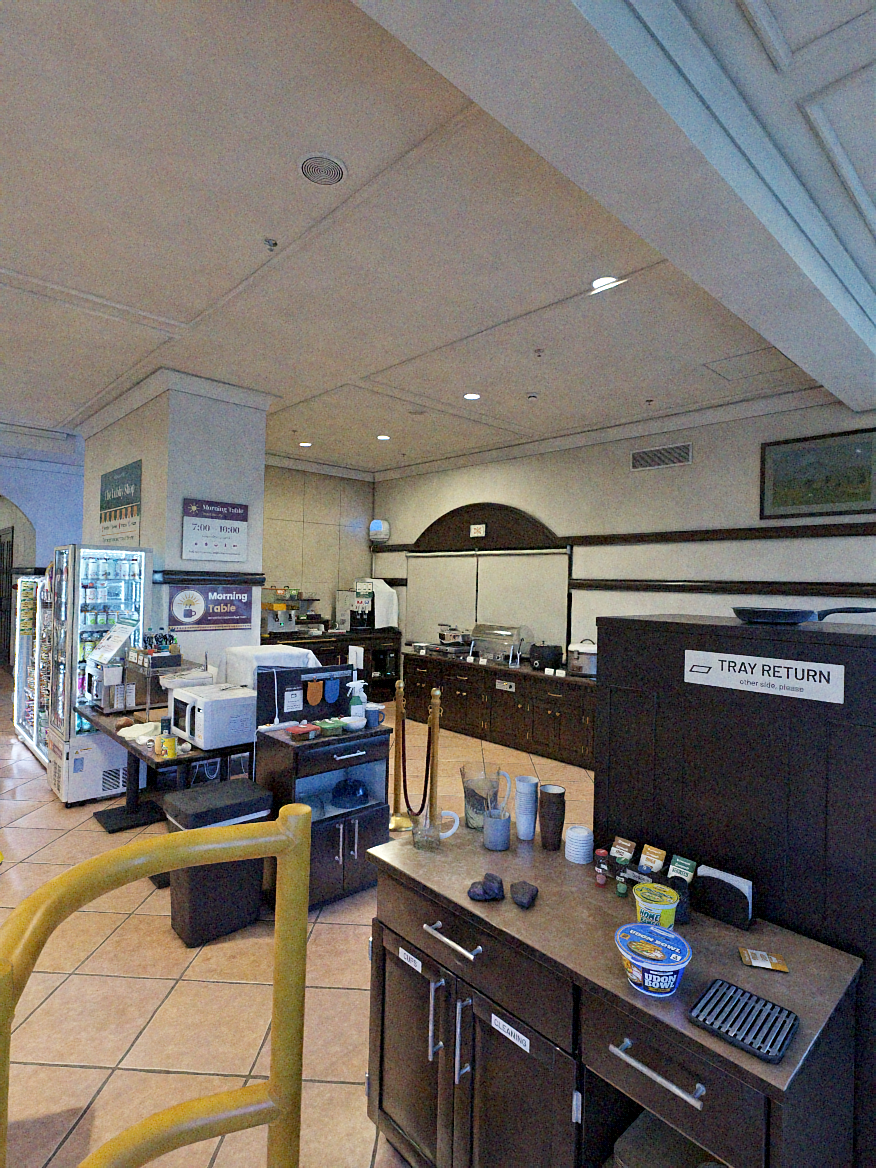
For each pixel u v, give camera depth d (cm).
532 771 530.3
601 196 207.4
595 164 191.7
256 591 514.2
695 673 158.5
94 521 614.8
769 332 313.5
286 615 723.9
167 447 465.0
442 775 513.3
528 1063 133.2
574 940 132.9
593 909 145.8
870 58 176.2
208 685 360.5
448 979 151.5
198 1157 170.6
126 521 534.0
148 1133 134.8
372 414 566.2
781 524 483.7
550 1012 129.1
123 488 542.8
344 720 323.8
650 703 167.6
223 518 492.0
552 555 644.1
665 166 191.9
